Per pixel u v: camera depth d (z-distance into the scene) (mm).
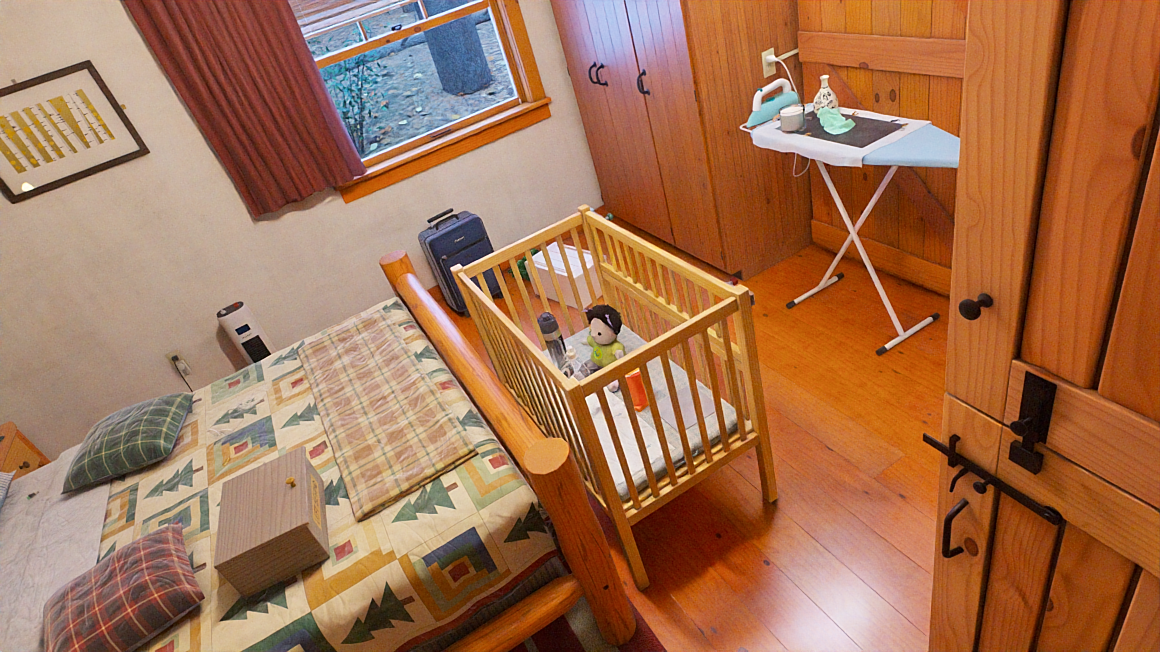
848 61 2844
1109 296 785
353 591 1675
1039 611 1159
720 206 3273
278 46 3206
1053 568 1085
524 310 3913
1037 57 722
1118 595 980
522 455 1819
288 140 3385
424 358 2446
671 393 1917
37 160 3042
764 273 3575
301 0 3266
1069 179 761
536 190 4295
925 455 2366
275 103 3301
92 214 3231
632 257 4096
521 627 1847
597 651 2083
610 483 1928
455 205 4079
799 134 2706
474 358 2250
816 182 3400
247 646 1607
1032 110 754
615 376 1780
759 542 2254
